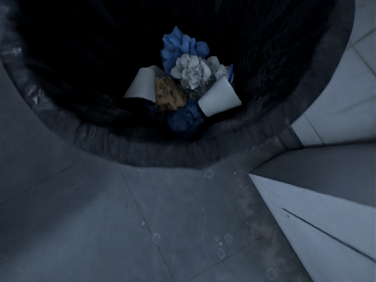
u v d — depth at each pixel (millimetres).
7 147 712
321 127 463
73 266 647
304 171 394
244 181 663
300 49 241
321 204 296
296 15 262
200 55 461
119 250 648
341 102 377
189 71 414
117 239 653
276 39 307
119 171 684
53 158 700
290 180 388
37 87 212
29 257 657
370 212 210
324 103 416
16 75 213
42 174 693
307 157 472
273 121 197
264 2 327
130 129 234
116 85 456
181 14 451
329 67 200
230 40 481
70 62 311
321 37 213
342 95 367
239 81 500
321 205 298
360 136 379
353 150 368
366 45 291
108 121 288
